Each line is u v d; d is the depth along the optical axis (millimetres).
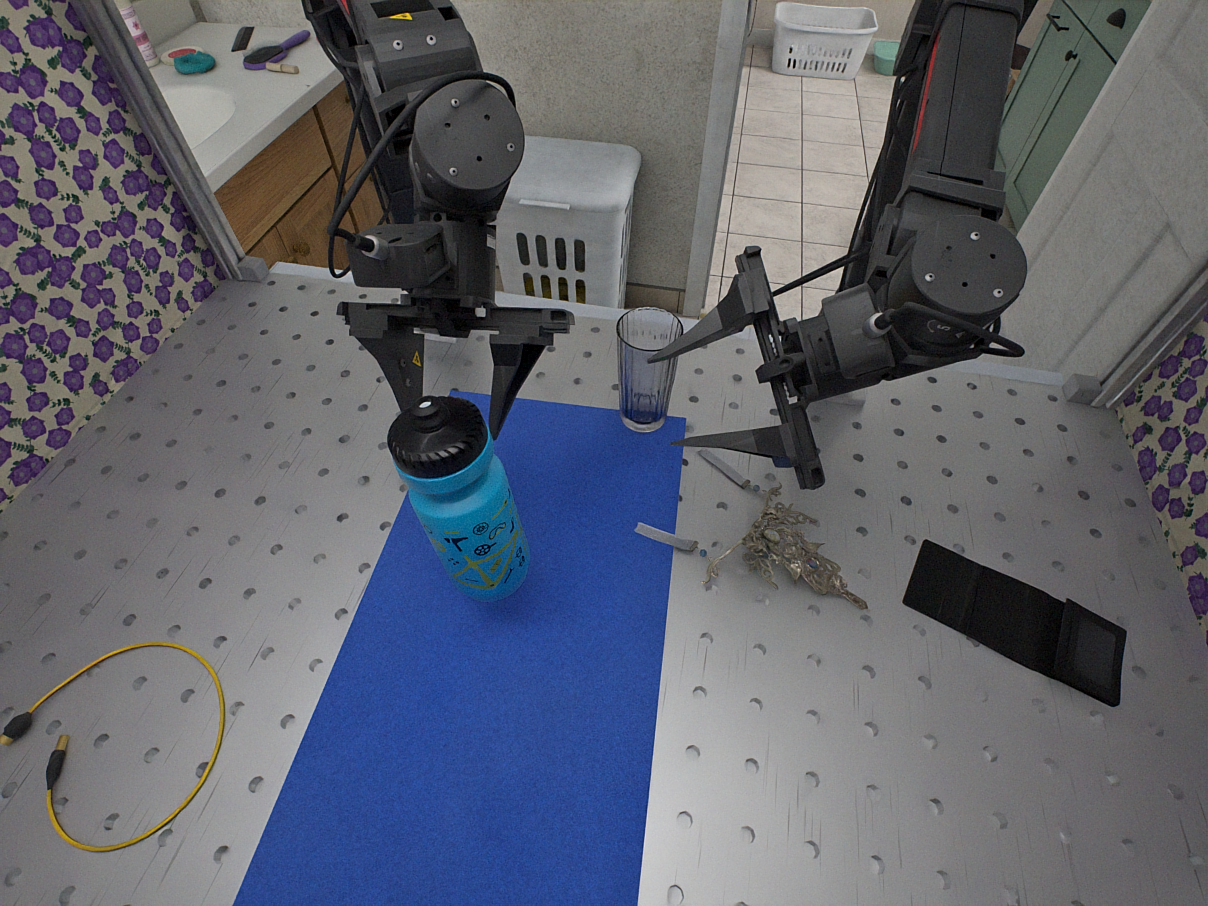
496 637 578
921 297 342
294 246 1467
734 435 416
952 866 469
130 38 684
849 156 2925
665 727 532
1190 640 581
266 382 788
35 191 642
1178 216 1120
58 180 663
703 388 785
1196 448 630
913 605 599
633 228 1972
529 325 418
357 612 592
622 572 620
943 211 406
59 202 668
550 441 725
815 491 687
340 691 546
